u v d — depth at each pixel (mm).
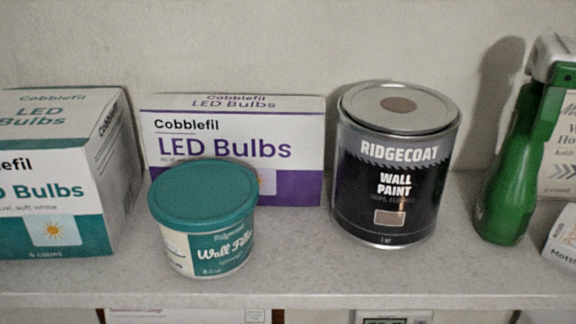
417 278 385
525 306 376
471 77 467
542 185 468
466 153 518
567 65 302
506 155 393
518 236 407
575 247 385
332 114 491
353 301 373
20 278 384
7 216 374
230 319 643
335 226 440
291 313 672
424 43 448
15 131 365
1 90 435
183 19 436
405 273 390
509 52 453
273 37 445
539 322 600
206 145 430
